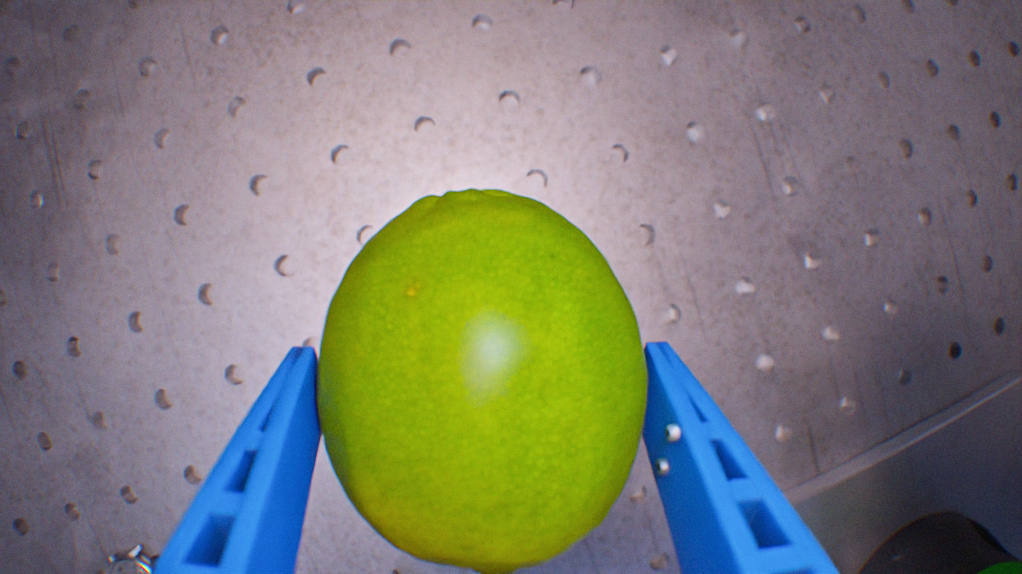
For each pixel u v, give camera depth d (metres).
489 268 0.082
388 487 0.082
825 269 0.357
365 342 0.083
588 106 0.341
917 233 0.363
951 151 0.364
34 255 0.315
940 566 0.308
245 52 0.323
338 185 0.331
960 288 0.368
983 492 0.357
